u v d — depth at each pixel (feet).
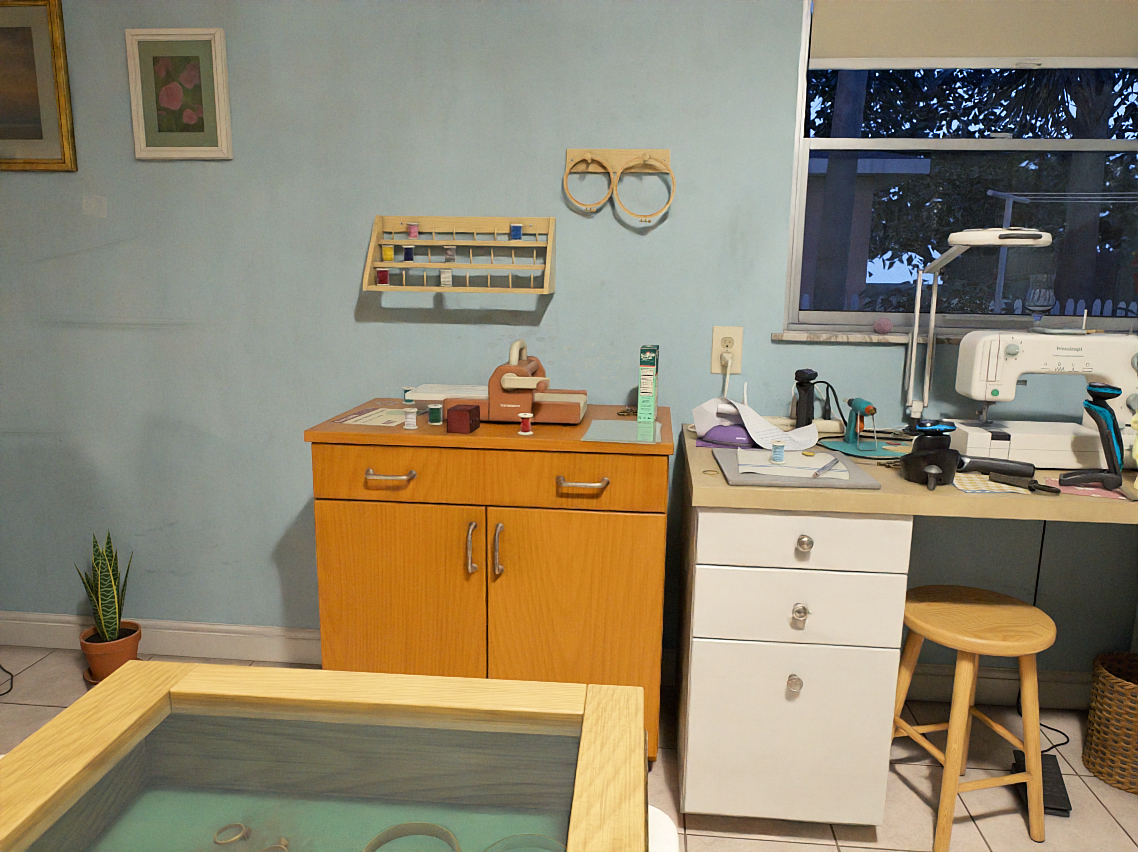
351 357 7.340
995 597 5.827
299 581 7.809
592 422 6.300
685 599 6.070
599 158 6.692
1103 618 7.160
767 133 6.656
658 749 6.598
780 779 5.360
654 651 5.920
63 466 7.808
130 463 7.738
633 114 6.724
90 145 7.191
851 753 5.279
